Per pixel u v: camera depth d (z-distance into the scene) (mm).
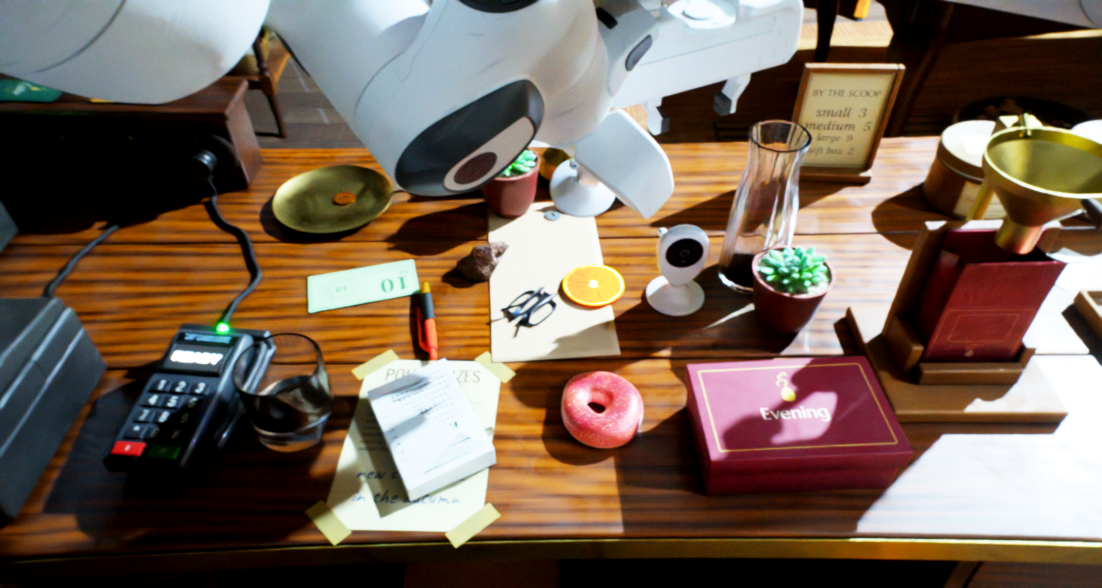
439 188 506
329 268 1008
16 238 1060
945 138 1062
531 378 864
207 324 935
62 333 803
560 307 947
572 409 801
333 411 834
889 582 949
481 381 861
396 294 966
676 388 850
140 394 801
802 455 710
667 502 746
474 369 874
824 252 1019
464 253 1027
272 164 1190
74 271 1009
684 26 692
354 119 502
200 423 776
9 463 733
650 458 783
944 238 778
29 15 250
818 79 1053
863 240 1036
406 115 473
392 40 485
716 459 707
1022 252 730
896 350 844
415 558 738
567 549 731
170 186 1140
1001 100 2959
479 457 760
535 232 1058
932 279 802
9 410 733
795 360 796
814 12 3760
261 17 324
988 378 820
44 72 278
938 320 788
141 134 1071
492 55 459
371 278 989
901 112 2296
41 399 773
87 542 730
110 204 1115
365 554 731
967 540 725
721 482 736
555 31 465
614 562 973
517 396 845
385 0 498
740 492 749
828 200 1103
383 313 944
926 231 774
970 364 820
